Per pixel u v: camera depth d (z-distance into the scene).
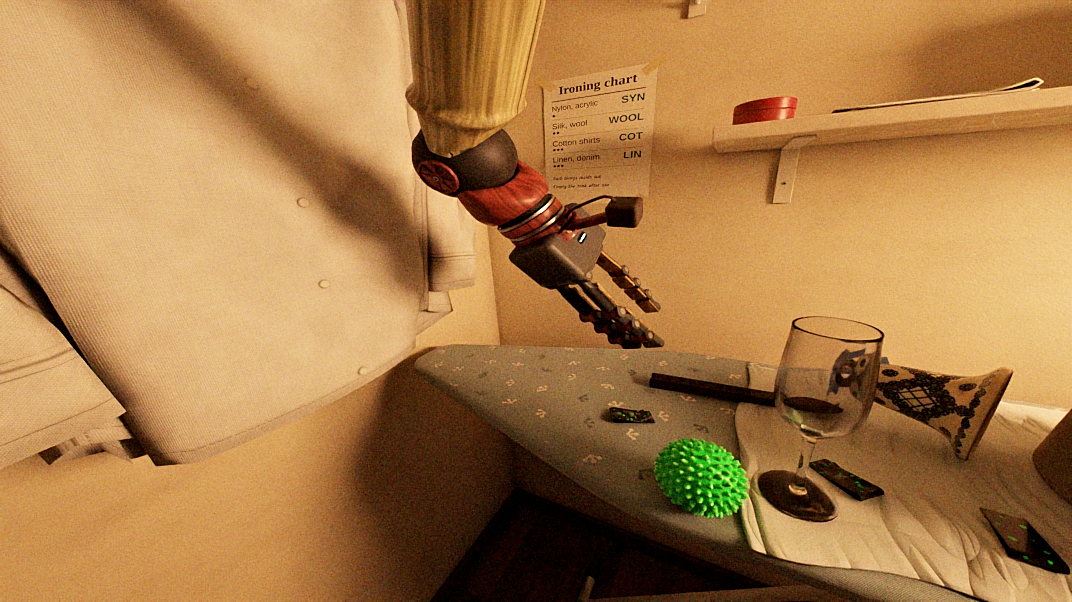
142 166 0.221
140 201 0.217
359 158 0.365
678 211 0.658
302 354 0.314
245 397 0.276
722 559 0.874
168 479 0.398
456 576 0.891
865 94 0.498
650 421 0.436
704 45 0.561
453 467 0.854
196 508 0.423
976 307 0.518
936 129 0.428
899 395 0.374
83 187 0.195
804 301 0.614
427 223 0.429
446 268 0.473
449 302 0.541
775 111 0.458
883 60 0.480
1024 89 0.348
